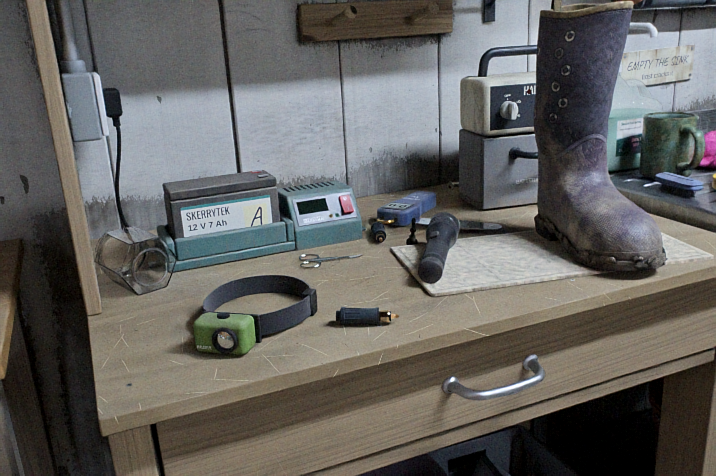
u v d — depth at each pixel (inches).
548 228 36.78
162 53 41.65
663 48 57.13
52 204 41.46
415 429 29.75
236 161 45.65
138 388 24.46
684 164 46.04
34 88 39.37
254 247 37.35
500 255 35.34
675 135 45.61
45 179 40.92
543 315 29.37
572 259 34.22
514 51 43.72
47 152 40.56
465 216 43.32
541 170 36.45
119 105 37.69
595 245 32.35
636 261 31.28
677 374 39.90
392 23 46.22
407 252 36.56
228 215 36.82
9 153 39.76
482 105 42.14
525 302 29.96
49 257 42.23
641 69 56.79
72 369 44.70
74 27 39.34
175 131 43.22
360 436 28.64
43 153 40.49
